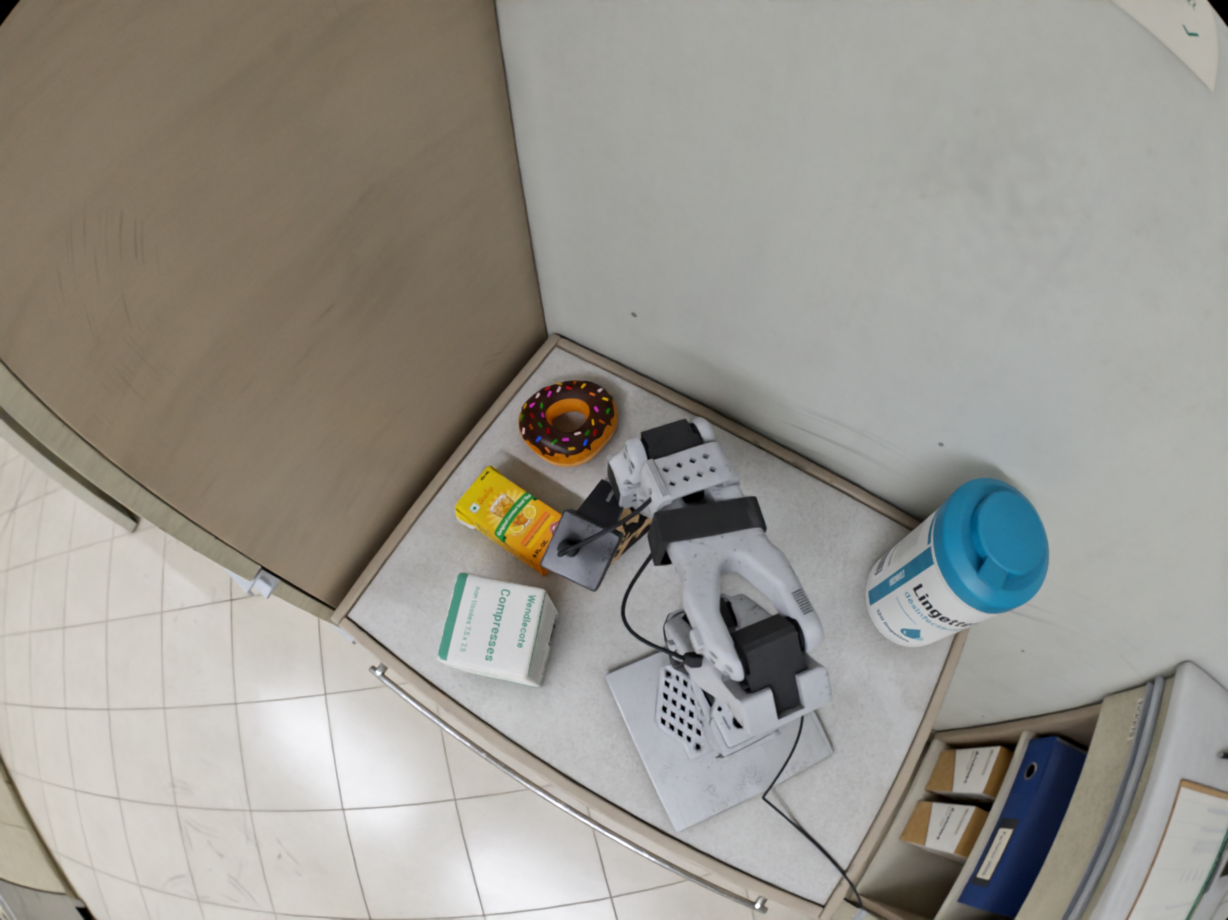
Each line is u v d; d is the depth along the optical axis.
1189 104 0.114
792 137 0.318
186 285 0.253
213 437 0.323
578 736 0.481
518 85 0.391
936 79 0.228
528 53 0.358
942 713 0.998
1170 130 0.141
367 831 1.114
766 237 0.401
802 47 0.260
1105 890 0.310
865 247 0.356
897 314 0.386
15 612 1.296
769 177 0.355
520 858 1.100
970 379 0.387
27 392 0.176
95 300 0.199
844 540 0.556
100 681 1.227
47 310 0.171
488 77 0.371
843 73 0.260
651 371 0.638
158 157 0.192
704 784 0.450
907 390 0.439
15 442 0.907
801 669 0.276
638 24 0.298
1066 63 0.165
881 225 0.334
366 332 0.417
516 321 0.613
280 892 1.012
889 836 0.990
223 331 0.294
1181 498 0.303
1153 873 0.277
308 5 0.209
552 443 0.566
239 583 0.419
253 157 0.248
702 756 0.461
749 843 0.431
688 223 0.433
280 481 0.403
